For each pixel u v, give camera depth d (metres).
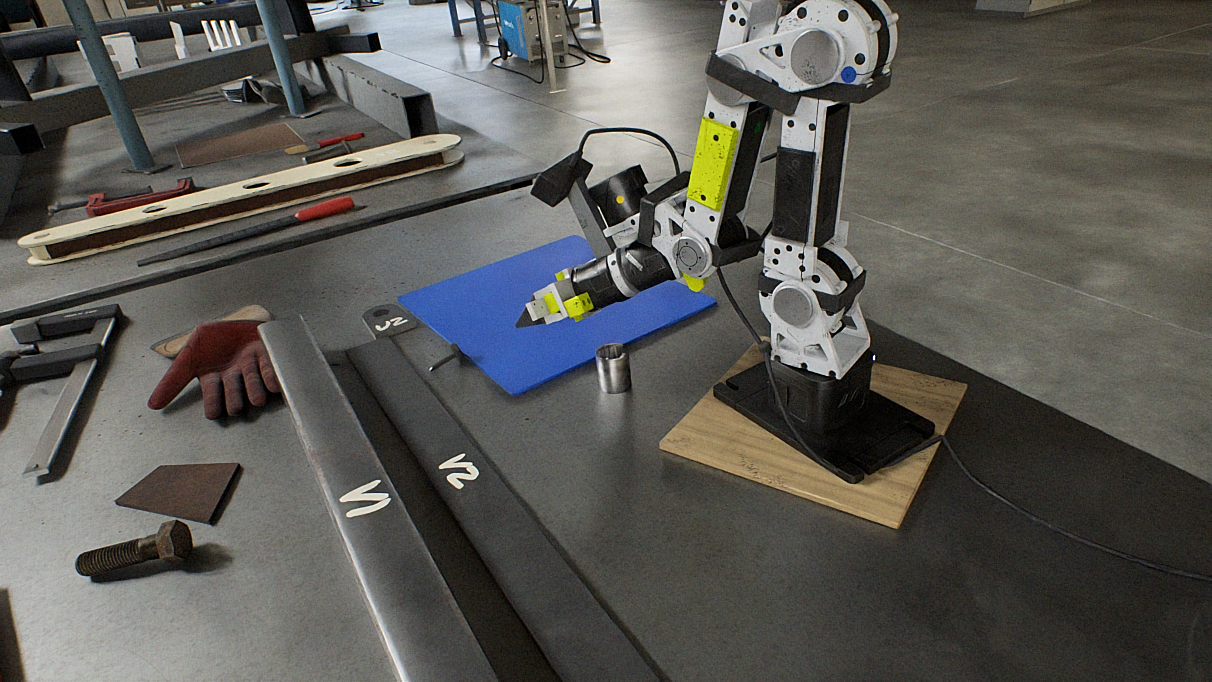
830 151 0.669
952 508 0.694
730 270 1.170
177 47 3.430
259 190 1.593
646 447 0.810
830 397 0.751
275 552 0.720
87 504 0.807
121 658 0.628
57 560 0.736
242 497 0.795
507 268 1.238
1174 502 0.677
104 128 2.525
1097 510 0.677
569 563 0.676
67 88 2.020
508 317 1.088
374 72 2.305
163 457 0.870
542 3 6.318
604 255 0.866
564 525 0.718
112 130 2.486
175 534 0.709
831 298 0.707
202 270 1.447
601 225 0.860
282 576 0.692
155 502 0.791
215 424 0.920
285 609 0.658
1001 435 0.777
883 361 0.914
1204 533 0.644
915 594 0.615
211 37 3.161
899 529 0.678
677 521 0.710
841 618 0.601
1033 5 7.748
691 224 0.768
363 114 2.369
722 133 0.692
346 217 1.538
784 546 0.672
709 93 0.686
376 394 0.929
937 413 0.803
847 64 0.599
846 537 0.675
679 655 0.585
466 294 1.166
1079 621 0.580
